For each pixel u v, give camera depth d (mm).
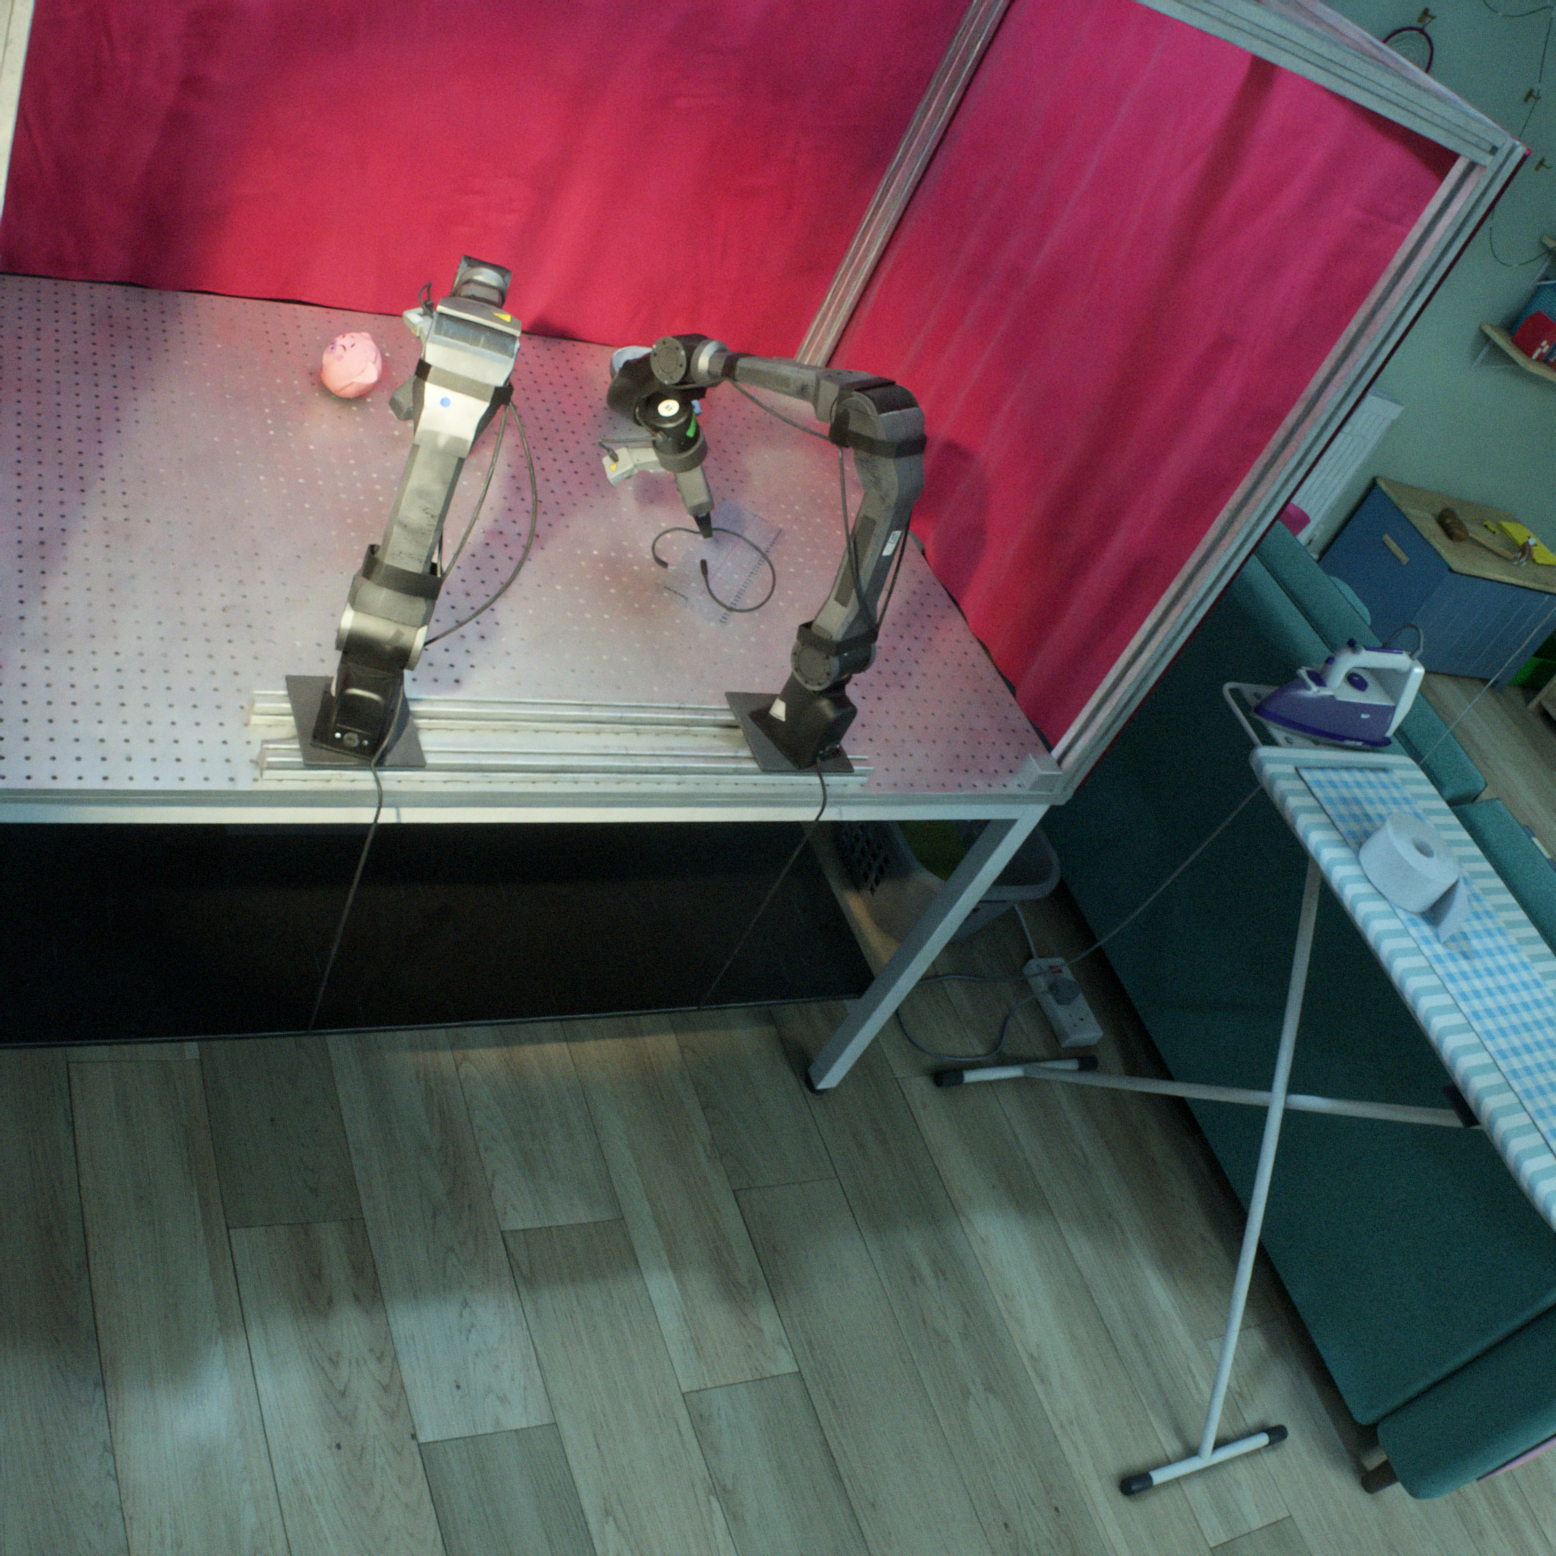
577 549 1964
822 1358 2116
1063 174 2016
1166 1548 2076
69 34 1717
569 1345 1984
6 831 1927
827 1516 1935
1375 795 2017
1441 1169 2144
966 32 2120
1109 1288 2402
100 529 1644
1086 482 1995
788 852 2504
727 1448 1958
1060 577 2038
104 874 1946
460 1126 2168
